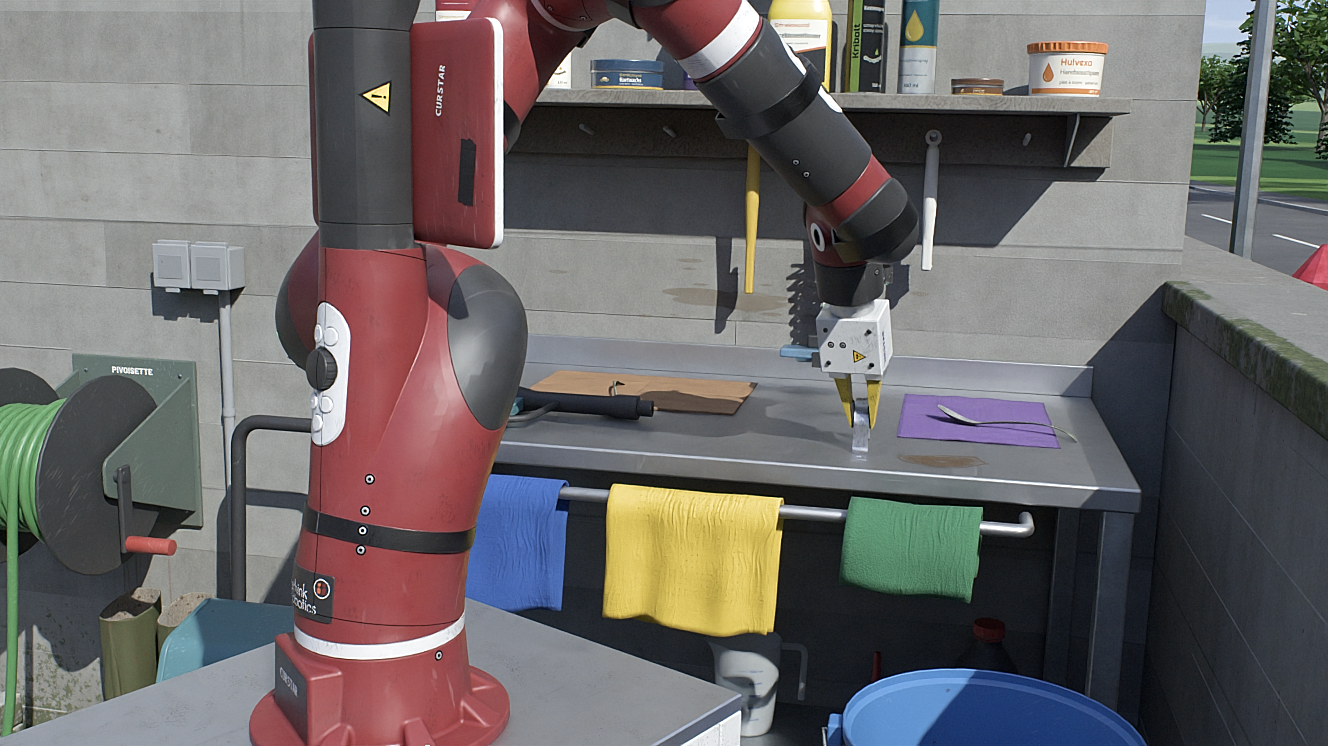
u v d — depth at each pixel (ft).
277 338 7.510
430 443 3.104
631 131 6.764
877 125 6.488
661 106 6.421
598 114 6.787
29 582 8.188
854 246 4.315
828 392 6.473
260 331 7.526
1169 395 6.485
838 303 4.857
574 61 6.843
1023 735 4.400
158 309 7.646
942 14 6.399
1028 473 4.970
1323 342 4.426
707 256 6.870
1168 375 6.470
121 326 7.721
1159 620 6.390
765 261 6.807
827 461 5.081
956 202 6.547
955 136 6.416
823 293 4.889
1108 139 6.264
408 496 3.092
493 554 5.093
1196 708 5.429
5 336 7.908
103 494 6.974
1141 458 6.569
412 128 3.067
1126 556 4.851
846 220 4.218
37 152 7.635
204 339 7.615
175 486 7.548
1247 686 4.620
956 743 4.460
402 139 3.037
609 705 3.503
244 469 6.982
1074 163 6.317
